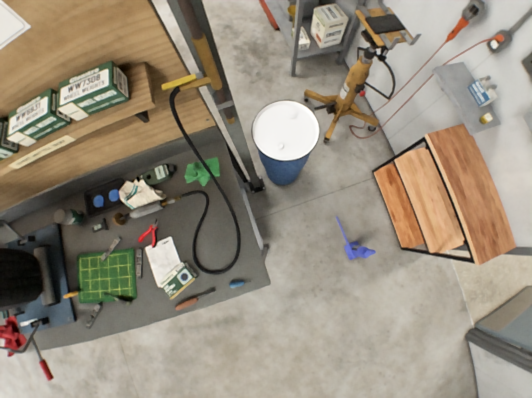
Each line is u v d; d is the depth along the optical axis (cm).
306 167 172.9
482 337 129.3
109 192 79.0
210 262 73.9
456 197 91.8
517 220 87.9
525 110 69.2
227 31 204.1
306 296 152.6
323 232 162.1
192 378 140.6
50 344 66.9
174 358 143.5
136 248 74.9
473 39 79.5
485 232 87.6
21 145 36.7
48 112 32.5
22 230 76.2
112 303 70.8
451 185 93.1
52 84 35.3
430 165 129.9
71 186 73.1
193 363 142.9
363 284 153.9
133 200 73.9
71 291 71.4
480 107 84.9
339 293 152.8
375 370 140.8
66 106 33.1
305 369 141.9
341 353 143.9
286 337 146.8
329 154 175.2
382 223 163.2
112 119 38.2
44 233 74.8
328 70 192.9
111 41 33.3
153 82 46.4
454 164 94.7
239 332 147.6
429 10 94.3
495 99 81.7
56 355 141.2
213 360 143.5
